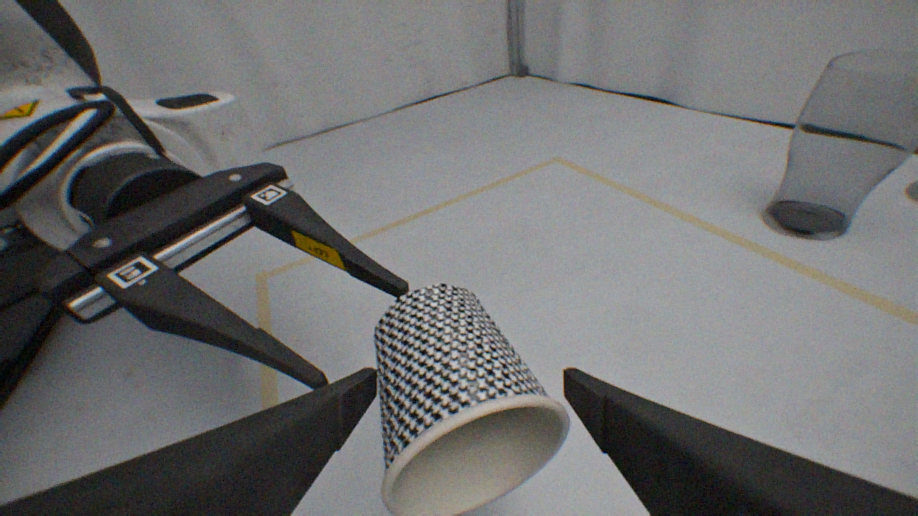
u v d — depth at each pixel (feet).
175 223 0.556
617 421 0.248
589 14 2.586
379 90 3.036
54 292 0.463
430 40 3.046
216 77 2.506
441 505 0.390
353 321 1.203
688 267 1.155
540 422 0.408
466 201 1.714
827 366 0.844
